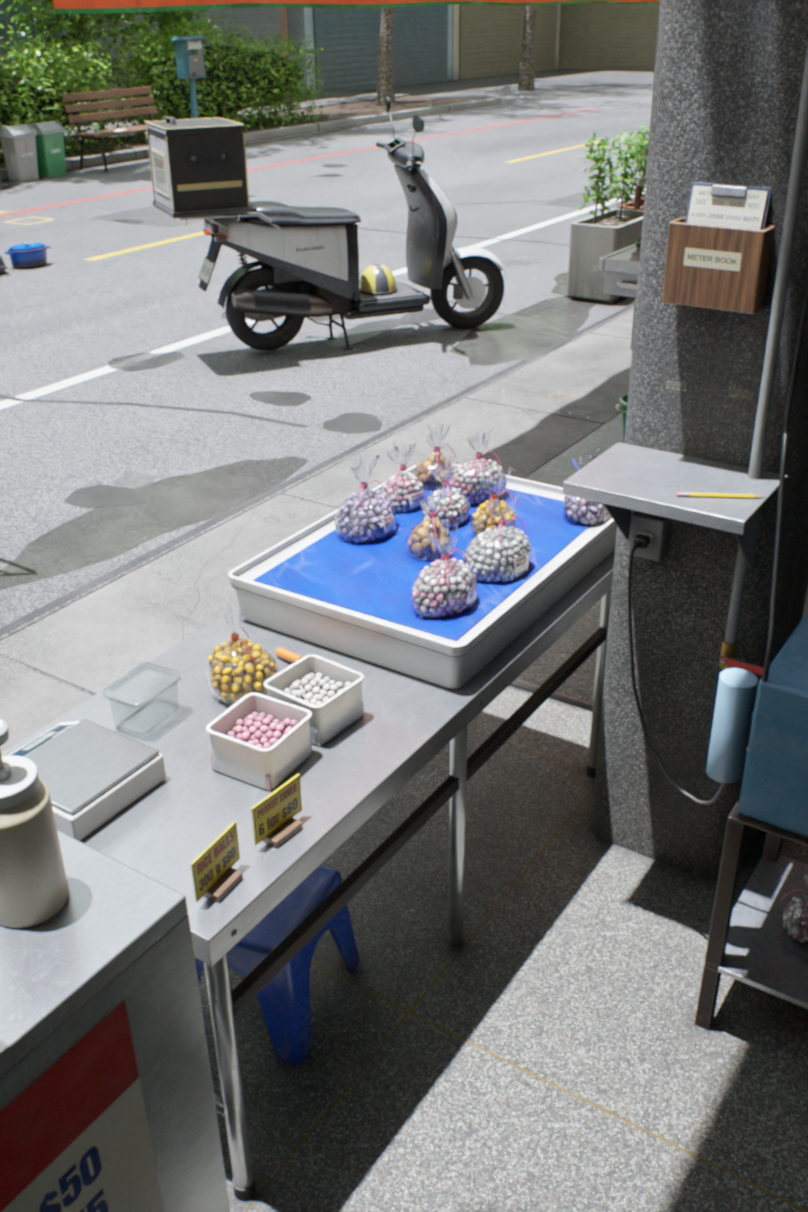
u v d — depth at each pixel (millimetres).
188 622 3677
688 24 1863
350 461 4947
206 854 1584
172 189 5689
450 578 2122
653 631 2385
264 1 3610
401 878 2593
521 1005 2259
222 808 1794
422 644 2067
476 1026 2214
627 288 4597
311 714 1913
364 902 2525
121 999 1278
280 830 1723
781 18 1783
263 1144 1987
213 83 16461
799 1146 1968
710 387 2099
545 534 2480
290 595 2209
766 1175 1920
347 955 2303
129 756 1823
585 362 6257
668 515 1976
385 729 1984
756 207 1908
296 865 1689
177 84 15932
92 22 14853
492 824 2759
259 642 2259
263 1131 2010
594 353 6415
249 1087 2093
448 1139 1992
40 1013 1177
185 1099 1445
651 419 2191
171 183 5672
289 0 3696
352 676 2000
